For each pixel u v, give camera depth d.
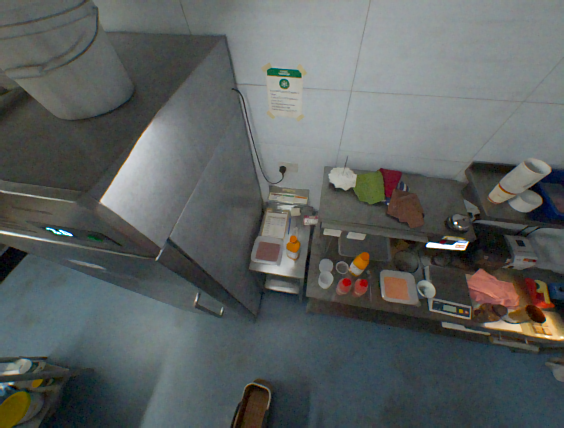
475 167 1.017
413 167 1.099
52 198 0.357
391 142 1.002
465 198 1.123
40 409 1.498
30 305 2.118
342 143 1.055
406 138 0.972
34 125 0.479
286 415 1.625
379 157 1.085
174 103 0.544
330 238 1.444
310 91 0.874
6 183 0.378
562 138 0.852
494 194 0.890
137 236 0.483
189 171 0.644
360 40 0.708
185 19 0.747
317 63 0.786
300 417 1.616
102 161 0.408
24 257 2.404
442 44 0.680
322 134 1.032
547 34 0.621
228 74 0.806
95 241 0.515
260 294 1.935
